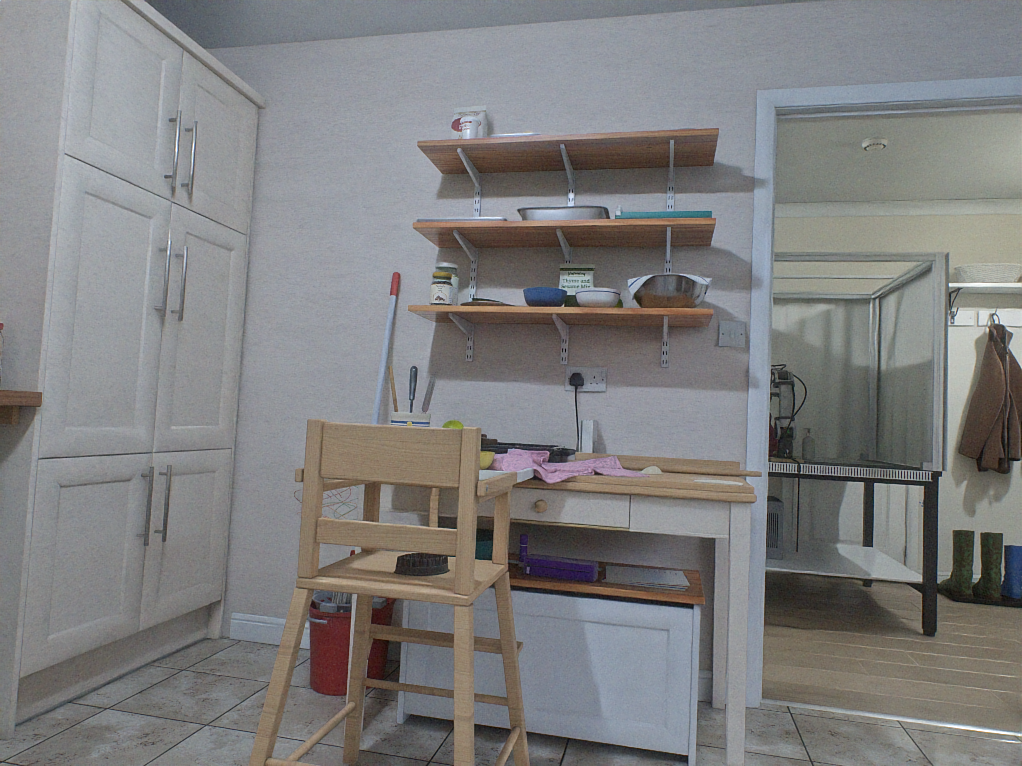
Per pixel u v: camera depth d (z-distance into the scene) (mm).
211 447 2596
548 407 2498
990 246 4300
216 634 2683
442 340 2601
